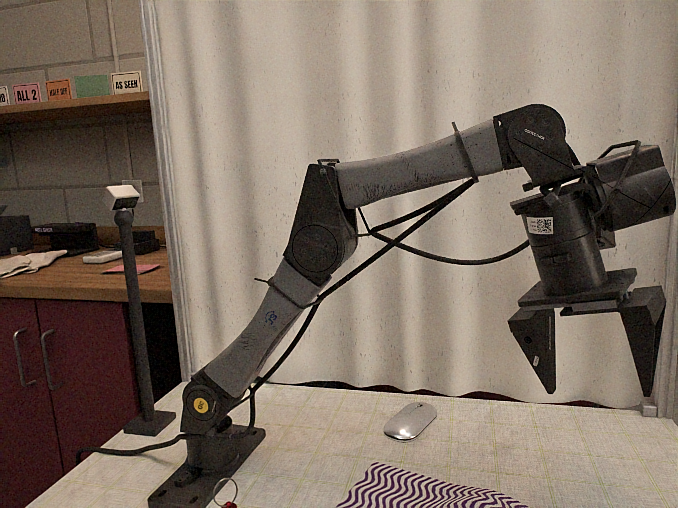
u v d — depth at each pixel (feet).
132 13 5.615
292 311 1.897
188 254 3.107
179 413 2.786
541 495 1.980
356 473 2.176
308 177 1.755
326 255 1.793
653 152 1.496
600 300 1.546
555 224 1.584
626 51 2.304
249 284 3.105
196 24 2.822
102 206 6.228
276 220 2.914
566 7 2.350
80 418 4.343
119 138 5.975
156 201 6.000
